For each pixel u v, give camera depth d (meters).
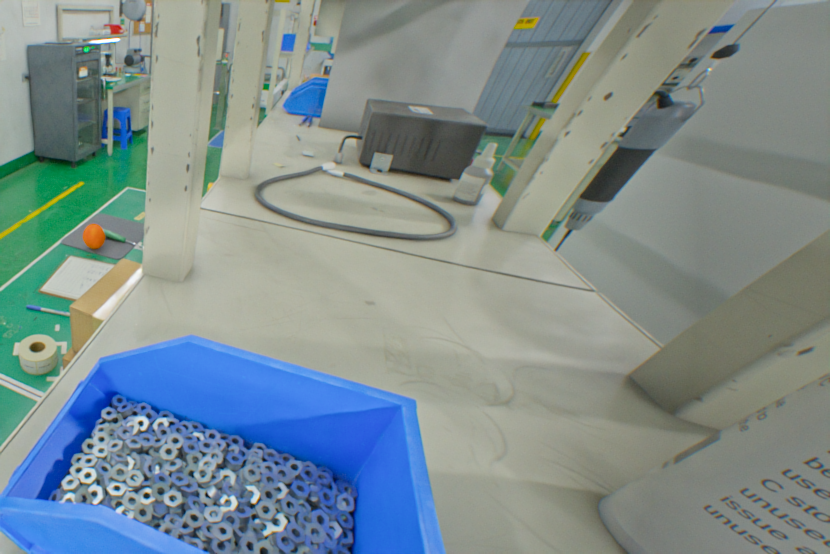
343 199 0.551
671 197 0.991
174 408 0.234
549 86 5.934
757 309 0.229
